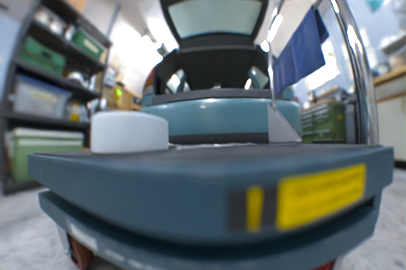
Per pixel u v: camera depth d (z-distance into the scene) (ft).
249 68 5.051
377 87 1.720
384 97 1.557
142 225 0.214
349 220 0.279
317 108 5.051
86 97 2.891
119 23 4.496
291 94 2.605
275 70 1.500
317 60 0.701
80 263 0.362
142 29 5.541
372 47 2.064
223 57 4.447
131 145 0.416
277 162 0.223
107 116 0.357
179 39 3.564
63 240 0.339
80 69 2.615
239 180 0.211
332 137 4.192
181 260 0.270
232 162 0.251
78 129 2.824
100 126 0.348
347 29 0.359
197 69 5.240
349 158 0.203
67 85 1.888
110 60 3.824
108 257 0.264
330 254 0.244
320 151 0.261
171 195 0.213
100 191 0.219
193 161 0.253
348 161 0.203
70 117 2.086
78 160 0.230
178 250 0.307
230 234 0.209
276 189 0.207
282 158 0.248
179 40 3.559
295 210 0.205
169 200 0.213
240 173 0.212
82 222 0.289
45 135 1.242
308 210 0.204
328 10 3.633
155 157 0.300
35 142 0.987
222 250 0.315
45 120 1.214
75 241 0.381
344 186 0.201
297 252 0.254
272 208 0.206
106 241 0.267
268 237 0.347
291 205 0.205
